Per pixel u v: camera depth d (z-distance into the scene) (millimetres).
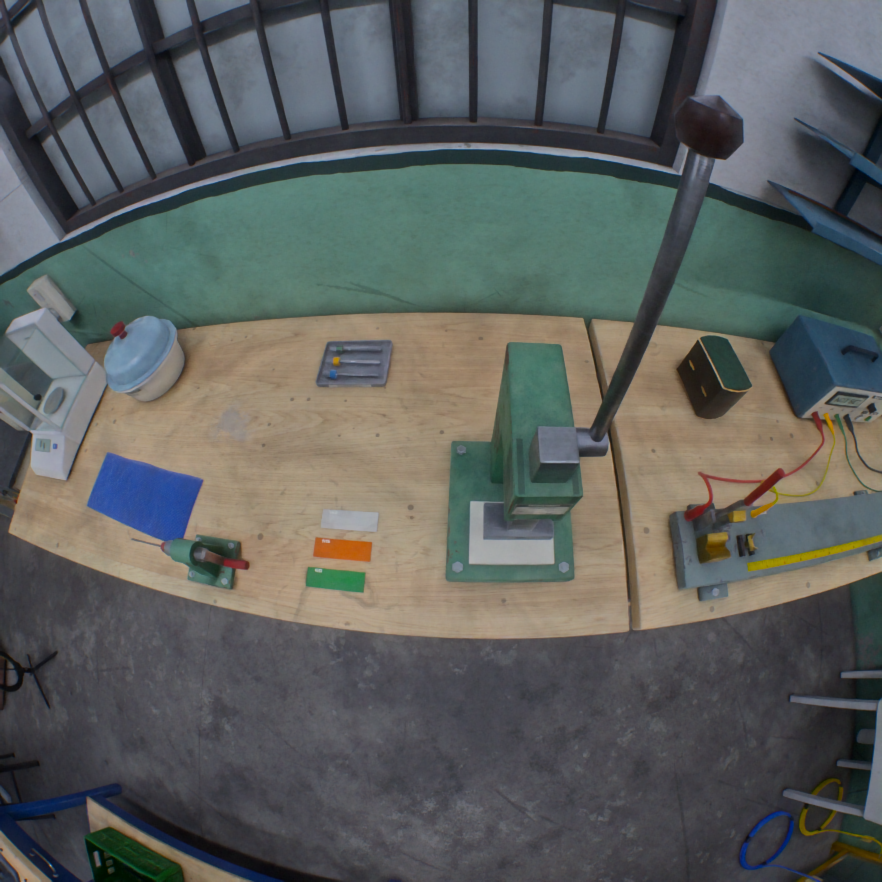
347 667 1214
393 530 615
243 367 800
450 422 711
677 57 338
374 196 596
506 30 371
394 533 613
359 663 1222
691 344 800
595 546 589
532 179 554
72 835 540
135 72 336
